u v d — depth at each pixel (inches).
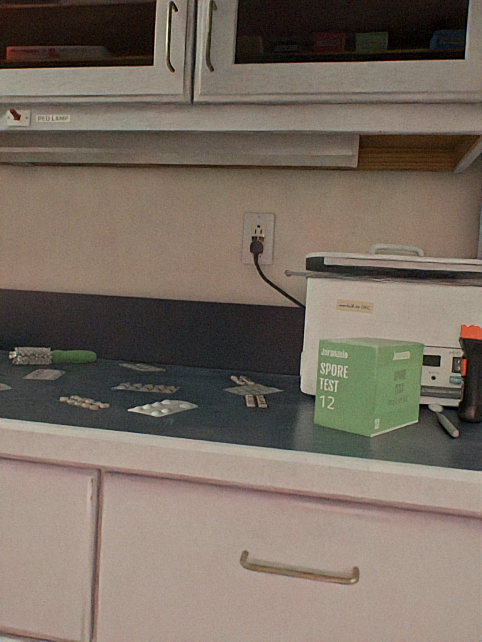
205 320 50.63
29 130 41.17
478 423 33.80
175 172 51.36
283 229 49.68
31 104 40.60
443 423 31.91
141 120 39.43
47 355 46.86
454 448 27.57
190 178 51.12
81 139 45.94
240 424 29.97
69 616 27.85
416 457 25.57
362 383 29.08
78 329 53.07
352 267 40.66
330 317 37.76
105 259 53.06
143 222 52.17
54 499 27.73
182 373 46.92
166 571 26.74
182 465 25.74
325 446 26.54
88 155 47.30
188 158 46.27
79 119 40.32
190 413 31.93
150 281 52.29
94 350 52.85
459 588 24.17
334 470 24.40
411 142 45.43
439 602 24.35
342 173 48.48
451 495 23.49
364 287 37.38
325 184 48.80
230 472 25.31
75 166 53.23
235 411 33.17
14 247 54.84
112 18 42.75
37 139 46.70
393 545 24.63
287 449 25.64
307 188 49.12
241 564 24.84
